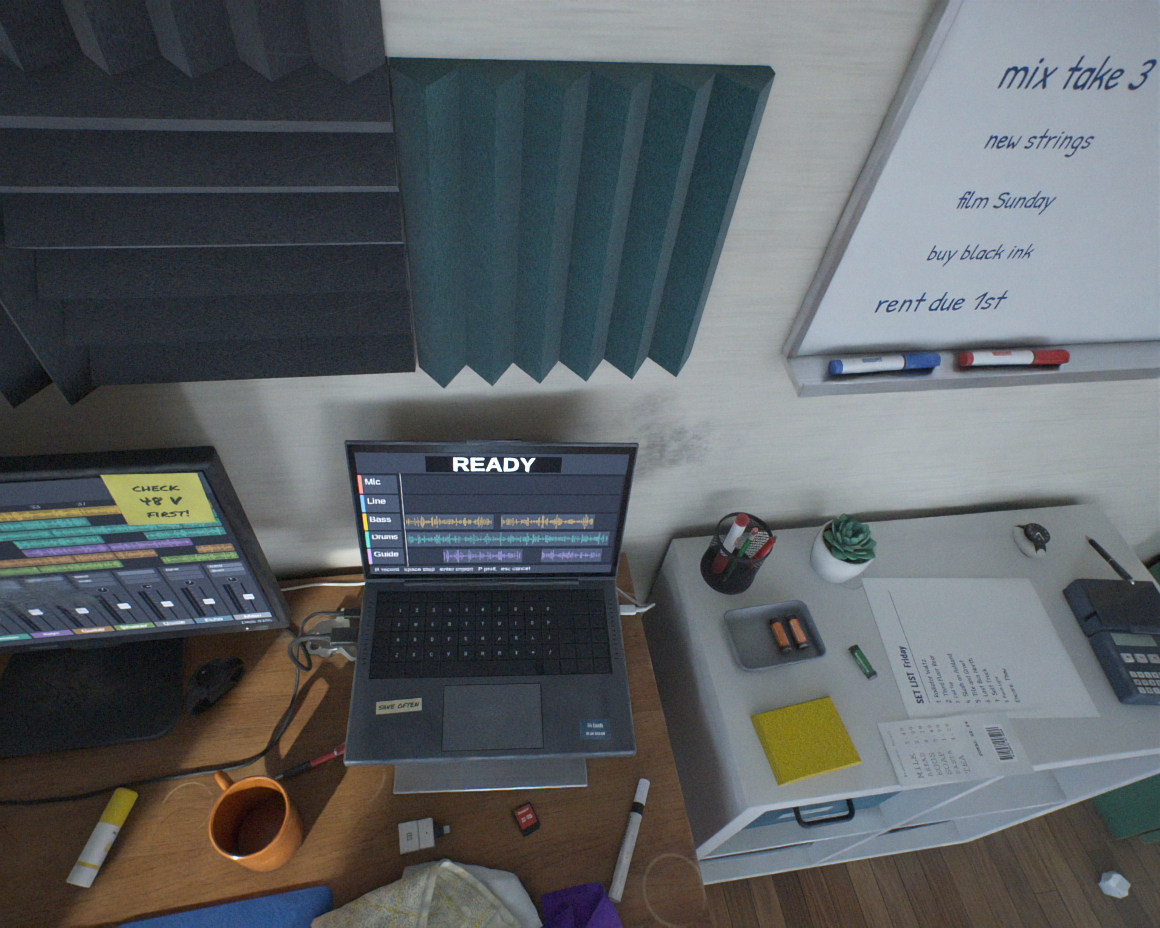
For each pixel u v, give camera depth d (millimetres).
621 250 662
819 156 633
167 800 831
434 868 783
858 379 804
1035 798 1264
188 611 788
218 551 706
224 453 825
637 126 558
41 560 675
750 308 766
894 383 799
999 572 1105
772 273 732
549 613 872
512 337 727
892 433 992
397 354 700
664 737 927
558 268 647
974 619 1047
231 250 602
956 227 704
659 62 549
